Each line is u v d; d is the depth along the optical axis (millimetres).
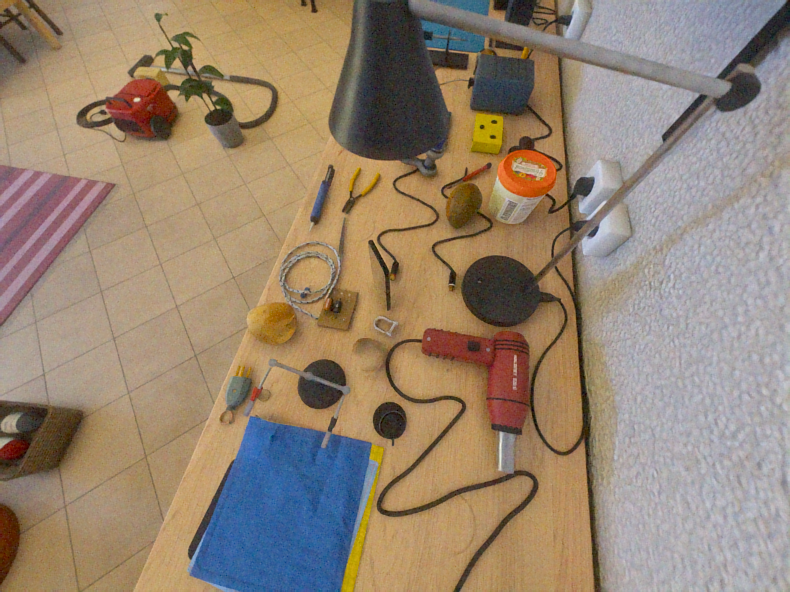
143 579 387
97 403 1277
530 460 450
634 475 373
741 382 274
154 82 1911
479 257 605
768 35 290
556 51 202
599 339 490
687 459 311
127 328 1423
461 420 473
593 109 656
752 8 330
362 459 444
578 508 425
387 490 427
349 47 229
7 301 1472
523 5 839
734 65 320
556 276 587
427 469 444
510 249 614
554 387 496
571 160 721
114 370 1338
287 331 491
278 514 413
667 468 331
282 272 574
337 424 469
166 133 1975
